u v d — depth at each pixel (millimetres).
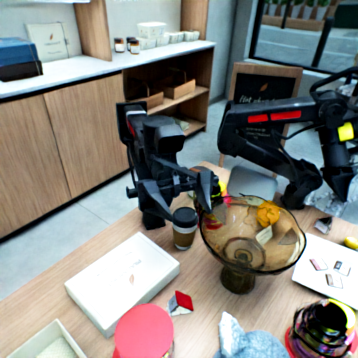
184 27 2590
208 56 2590
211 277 652
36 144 1570
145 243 674
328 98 650
